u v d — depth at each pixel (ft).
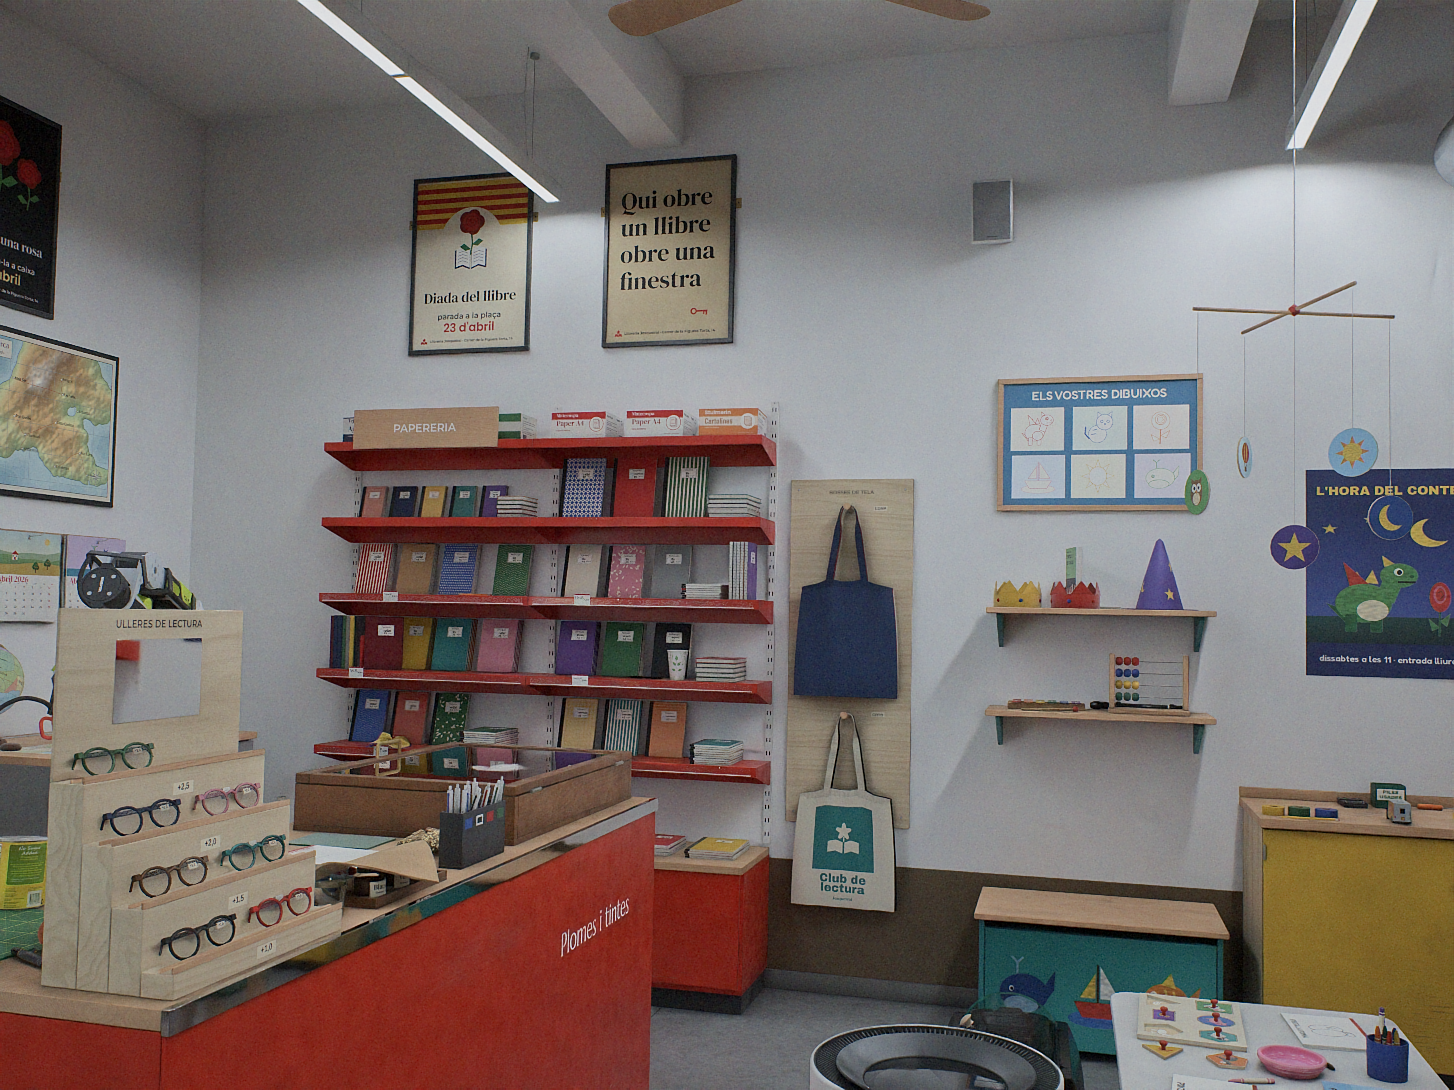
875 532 15.301
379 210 17.386
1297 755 14.000
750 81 16.065
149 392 17.095
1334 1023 8.974
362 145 17.508
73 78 15.750
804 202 15.800
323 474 17.414
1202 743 14.265
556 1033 8.439
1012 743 14.812
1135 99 14.805
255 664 17.549
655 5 10.128
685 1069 12.587
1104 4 14.160
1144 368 14.630
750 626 15.714
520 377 16.704
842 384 15.558
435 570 16.777
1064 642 14.714
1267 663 14.127
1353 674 13.883
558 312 16.606
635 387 16.271
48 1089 4.885
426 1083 6.717
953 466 15.152
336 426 17.397
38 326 15.243
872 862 14.929
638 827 10.034
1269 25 14.454
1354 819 12.618
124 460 16.651
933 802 15.018
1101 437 14.690
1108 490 14.640
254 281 17.860
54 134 15.409
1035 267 15.013
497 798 7.985
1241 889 14.083
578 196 16.613
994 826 14.820
